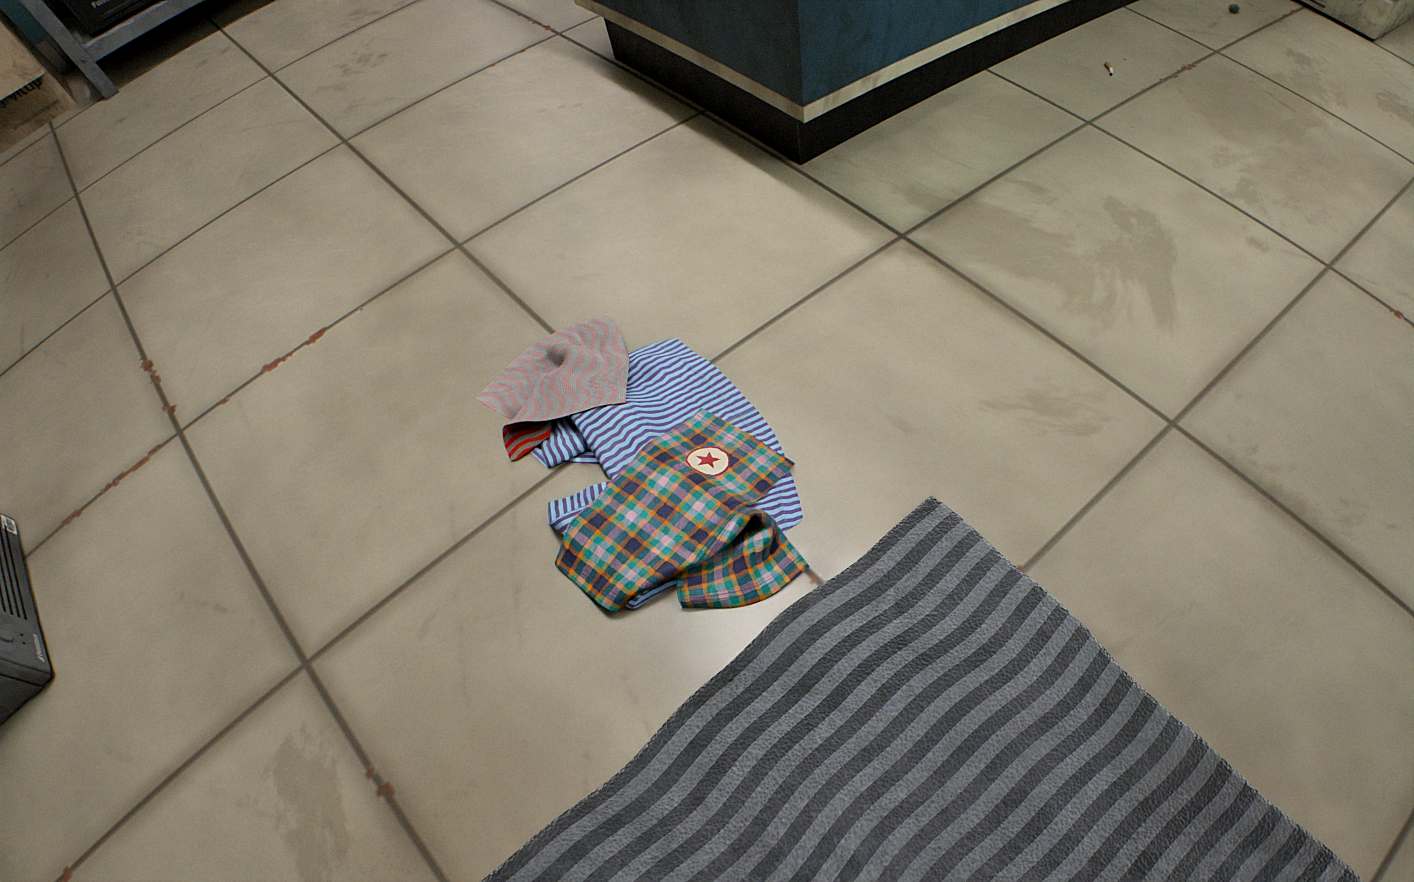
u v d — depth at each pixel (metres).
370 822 0.525
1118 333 0.725
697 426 0.667
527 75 0.941
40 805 0.522
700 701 0.553
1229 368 0.708
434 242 0.789
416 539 0.625
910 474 0.651
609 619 0.593
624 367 0.684
